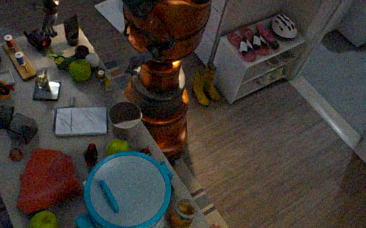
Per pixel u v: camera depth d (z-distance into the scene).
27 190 1.341
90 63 1.658
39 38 1.695
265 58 2.545
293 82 3.070
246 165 2.583
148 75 1.894
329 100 3.020
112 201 1.050
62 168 1.381
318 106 2.962
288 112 2.894
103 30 3.115
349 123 2.915
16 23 3.028
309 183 2.571
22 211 1.317
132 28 1.557
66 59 1.724
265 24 2.740
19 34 2.968
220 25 2.547
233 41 2.555
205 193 2.423
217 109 2.818
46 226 1.212
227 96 2.844
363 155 2.715
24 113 1.537
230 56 2.594
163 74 1.861
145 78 1.932
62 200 1.345
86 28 3.102
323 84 3.110
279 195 2.490
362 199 2.557
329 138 2.808
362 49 3.421
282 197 2.485
